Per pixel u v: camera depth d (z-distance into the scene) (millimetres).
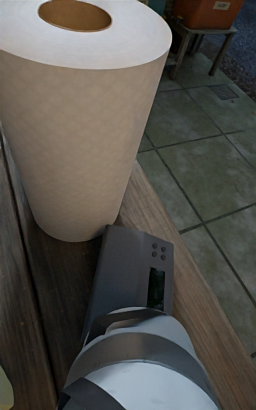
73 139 147
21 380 218
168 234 326
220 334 265
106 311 214
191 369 101
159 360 97
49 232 289
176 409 77
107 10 153
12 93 127
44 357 230
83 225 259
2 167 346
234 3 1833
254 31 3363
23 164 187
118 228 262
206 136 1820
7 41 112
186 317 270
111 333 118
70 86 116
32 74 113
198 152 1703
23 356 228
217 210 1436
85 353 114
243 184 1595
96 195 212
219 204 1465
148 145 1661
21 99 128
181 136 1772
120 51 124
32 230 299
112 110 136
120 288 227
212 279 1186
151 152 1627
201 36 2497
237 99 2208
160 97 2021
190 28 1873
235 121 1999
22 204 317
